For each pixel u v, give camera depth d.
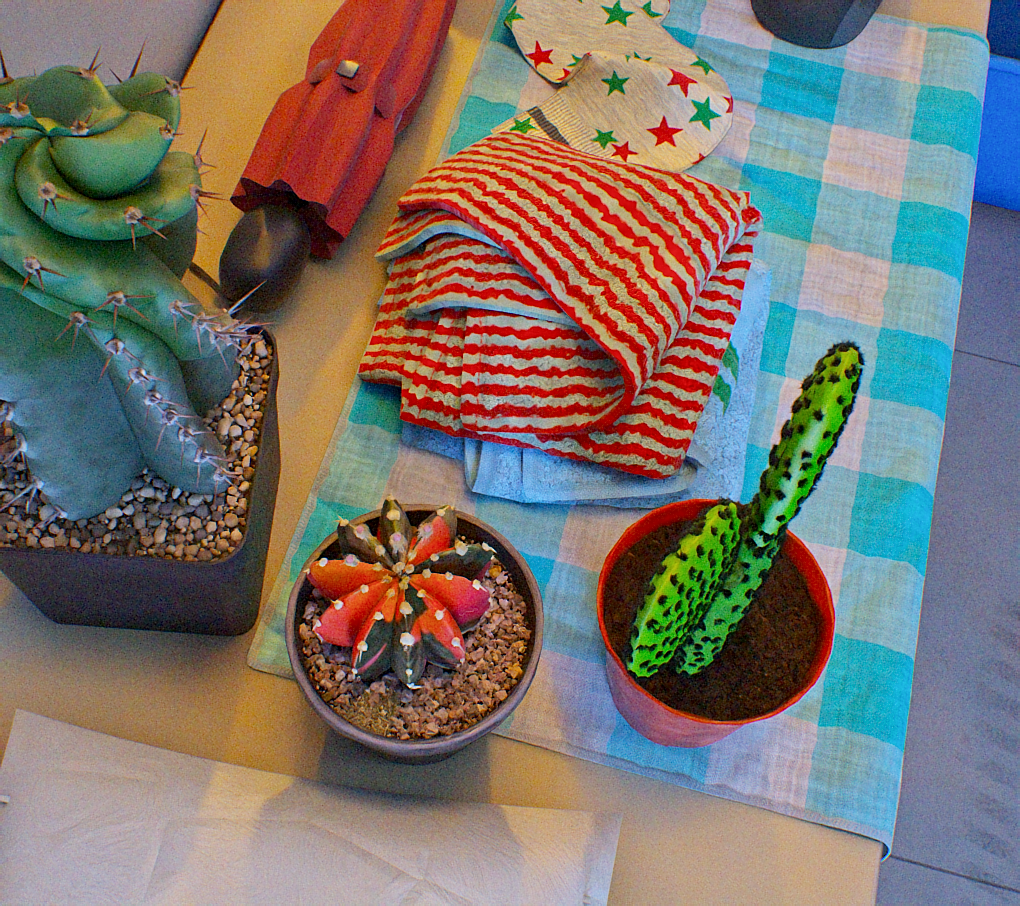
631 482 0.564
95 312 0.367
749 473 0.591
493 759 0.526
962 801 1.336
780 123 0.687
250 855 0.460
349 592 0.453
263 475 0.514
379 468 0.582
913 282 0.641
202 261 0.629
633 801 0.521
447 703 0.461
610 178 0.578
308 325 0.615
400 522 0.455
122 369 0.391
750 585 0.422
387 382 0.586
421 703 0.462
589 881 0.477
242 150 0.661
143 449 0.472
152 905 0.450
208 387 0.484
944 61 0.710
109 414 0.451
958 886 1.296
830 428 0.346
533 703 0.535
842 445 0.599
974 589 1.445
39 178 0.348
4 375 0.407
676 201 0.565
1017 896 1.295
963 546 1.469
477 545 0.453
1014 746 1.365
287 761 0.521
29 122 0.354
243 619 0.529
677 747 0.531
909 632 0.559
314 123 0.599
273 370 0.499
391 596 0.439
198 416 0.460
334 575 0.450
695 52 0.707
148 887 0.452
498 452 0.568
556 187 0.578
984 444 1.531
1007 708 1.384
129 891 0.451
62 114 0.367
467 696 0.464
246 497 0.481
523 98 0.685
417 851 0.465
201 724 0.526
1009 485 1.508
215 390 0.489
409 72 0.639
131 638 0.541
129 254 0.372
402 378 0.573
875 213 0.663
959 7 0.735
